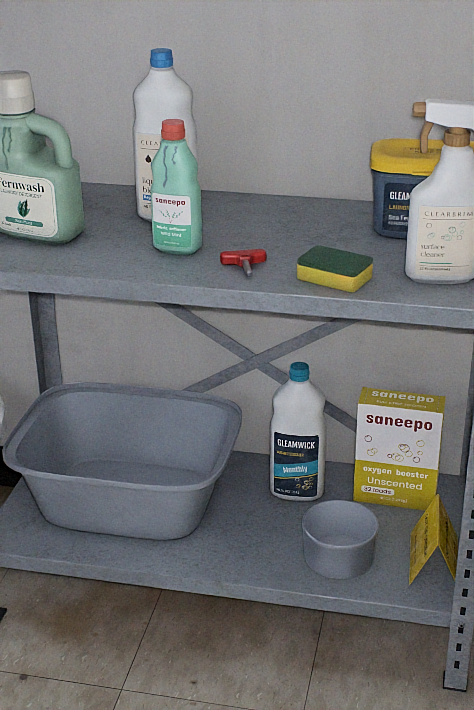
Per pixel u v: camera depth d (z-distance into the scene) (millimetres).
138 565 1861
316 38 1762
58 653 1904
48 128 1634
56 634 1945
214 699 1808
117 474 2091
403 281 1576
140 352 2115
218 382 2099
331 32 1753
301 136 1844
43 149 1683
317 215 1805
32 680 1849
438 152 1677
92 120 1908
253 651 1904
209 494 1942
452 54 1730
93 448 2130
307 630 1948
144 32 1815
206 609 1998
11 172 1660
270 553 1886
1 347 2177
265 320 2025
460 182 1491
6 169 1662
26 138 1645
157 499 1844
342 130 1825
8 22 1856
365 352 2013
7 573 2091
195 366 2104
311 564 1843
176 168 1596
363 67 1768
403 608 1766
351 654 1895
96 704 1801
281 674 1856
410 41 1734
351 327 1995
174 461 2109
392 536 1924
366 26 1737
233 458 2141
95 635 1942
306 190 1888
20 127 1638
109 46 1839
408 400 1922
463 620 1747
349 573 1820
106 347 2125
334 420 2097
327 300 1534
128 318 2084
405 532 1934
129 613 1991
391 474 1968
